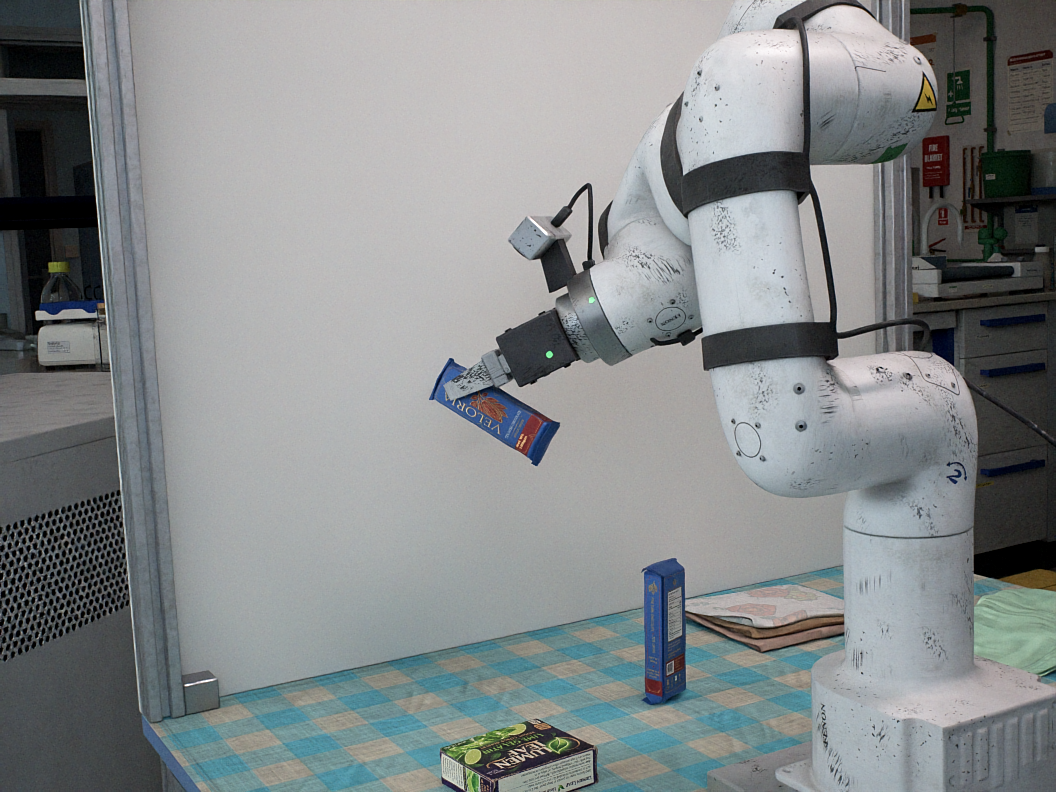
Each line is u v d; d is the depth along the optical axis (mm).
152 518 1060
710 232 748
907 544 788
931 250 7652
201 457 1099
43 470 1539
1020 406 4020
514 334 1007
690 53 1308
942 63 7581
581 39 1245
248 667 1135
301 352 1135
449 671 1166
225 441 1108
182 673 1107
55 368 2825
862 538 805
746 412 741
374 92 1147
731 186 730
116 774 1668
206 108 1077
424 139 1174
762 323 727
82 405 1792
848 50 768
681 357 1334
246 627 1131
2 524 1474
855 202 1431
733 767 886
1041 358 4052
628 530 1320
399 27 1153
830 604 1275
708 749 963
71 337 2758
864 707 786
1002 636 1152
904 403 761
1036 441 4072
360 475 1172
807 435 726
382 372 1174
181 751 1006
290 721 1059
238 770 964
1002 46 7209
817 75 745
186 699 1082
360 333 1160
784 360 723
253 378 1116
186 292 1081
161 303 1072
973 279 3932
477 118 1198
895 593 794
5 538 2350
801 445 728
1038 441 4077
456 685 1128
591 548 1300
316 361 1142
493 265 1219
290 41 1106
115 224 1020
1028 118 7110
